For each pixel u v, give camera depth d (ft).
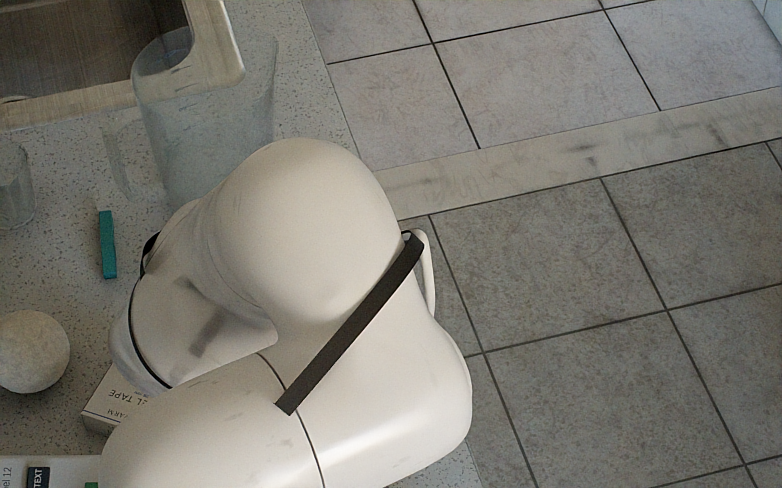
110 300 4.428
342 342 2.260
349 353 2.272
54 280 4.477
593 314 8.135
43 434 4.139
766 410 7.737
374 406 2.266
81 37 6.218
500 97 9.176
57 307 4.414
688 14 9.626
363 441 2.264
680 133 8.971
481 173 8.787
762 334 8.039
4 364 4.073
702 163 8.817
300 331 2.301
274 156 2.332
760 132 8.969
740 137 8.945
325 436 2.242
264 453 2.215
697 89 9.201
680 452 7.585
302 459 2.233
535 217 8.571
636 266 8.339
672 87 9.214
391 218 2.353
